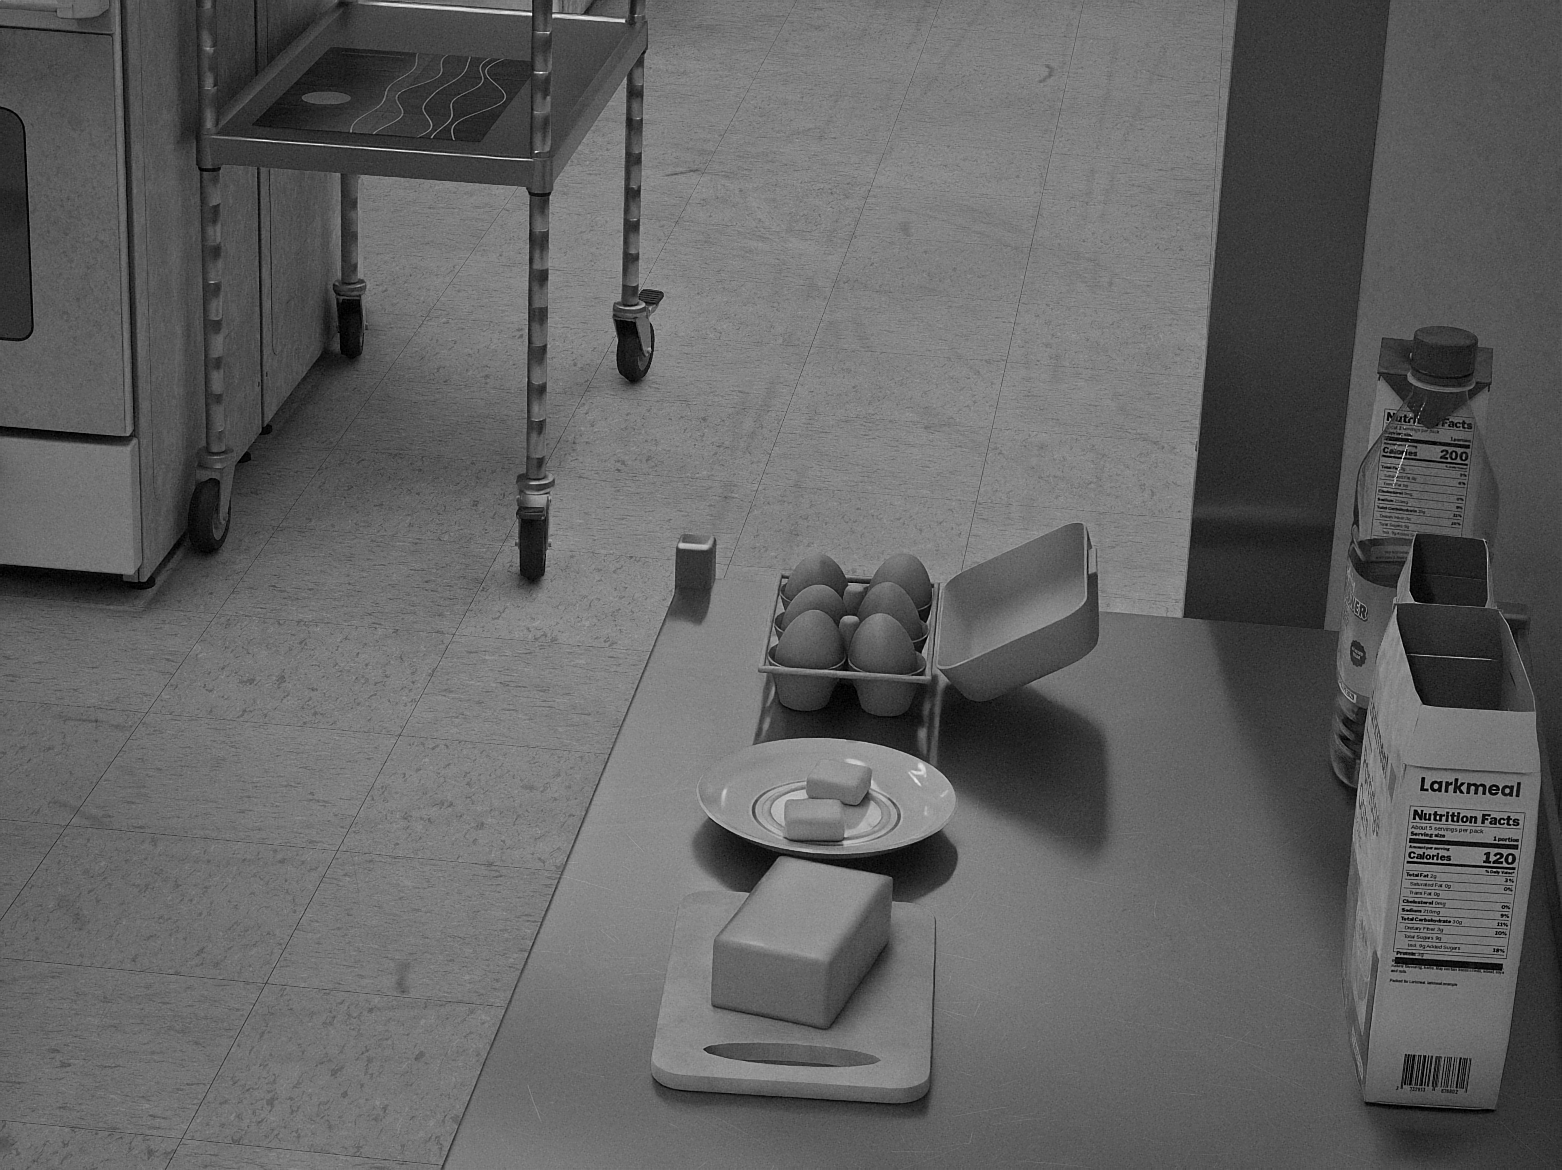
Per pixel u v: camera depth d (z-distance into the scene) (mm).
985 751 2164
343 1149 3368
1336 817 2099
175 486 4647
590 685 4369
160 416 4545
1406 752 1727
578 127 4659
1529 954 1952
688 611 2345
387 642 4465
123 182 4313
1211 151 6734
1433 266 2366
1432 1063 1786
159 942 3726
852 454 5151
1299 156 2348
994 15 7669
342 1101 3448
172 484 4627
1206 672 2287
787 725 2187
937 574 4744
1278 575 2459
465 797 4070
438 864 3915
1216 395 2416
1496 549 2434
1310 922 1976
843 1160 1728
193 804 4026
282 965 3691
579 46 5030
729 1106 1770
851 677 2180
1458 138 2332
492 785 4102
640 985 1880
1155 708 2232
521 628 4522
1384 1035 1781
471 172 4492
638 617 4570
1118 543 4873
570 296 5771
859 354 5562
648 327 5372
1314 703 2249
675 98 6931
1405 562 2013
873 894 1878
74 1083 3459
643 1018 1848
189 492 4717
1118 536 4896
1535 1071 1834
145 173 4390
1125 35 7551
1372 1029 1780
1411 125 2332
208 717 4240
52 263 4348
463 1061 3527
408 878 3881
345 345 5399
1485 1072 1787
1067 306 5827
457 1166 1709
